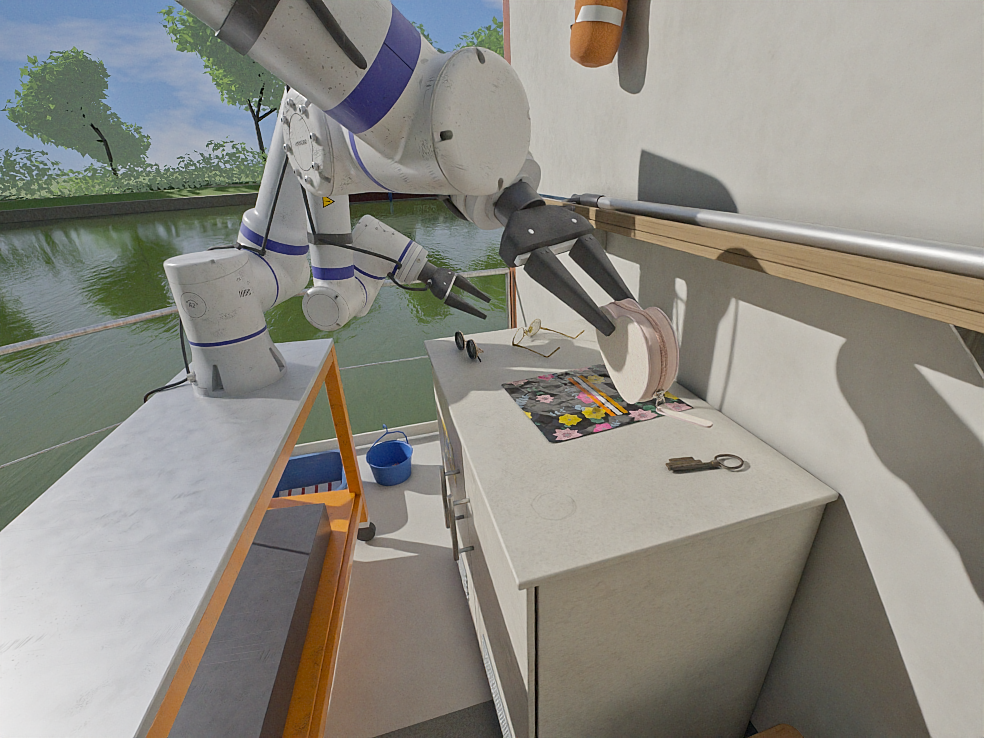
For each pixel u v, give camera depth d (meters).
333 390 1.295
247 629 0.914
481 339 1.203
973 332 0.393
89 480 0.715
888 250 0.460
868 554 0.591
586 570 0.529
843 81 0.533
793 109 0.601
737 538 0.609
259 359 0.994
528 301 1.792
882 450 0.555
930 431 0.500
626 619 0.611
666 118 0.850
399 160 0.351
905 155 0.483
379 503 1.720
